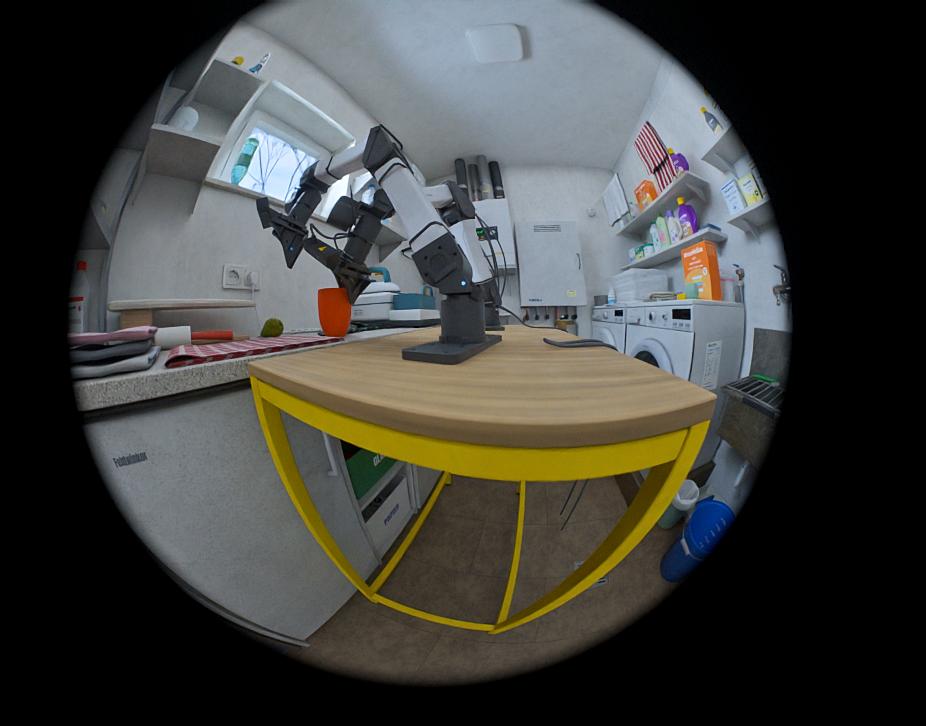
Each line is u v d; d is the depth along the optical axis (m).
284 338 0.409
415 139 1.328
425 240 0.272
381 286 0.929
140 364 0.063
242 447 0.185
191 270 0.315
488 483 0.920
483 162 1.525
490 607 0.196
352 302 0.489
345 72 0.531
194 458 0.106
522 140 1.231
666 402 0.055
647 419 0.055
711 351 0.268
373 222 0.400
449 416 0.094
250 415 0.212
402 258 1.539
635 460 0.056
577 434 0.070
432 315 0.888
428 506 0.672
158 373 0.082
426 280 0.275
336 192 0.962
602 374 0.121
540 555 0.383
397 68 0.576
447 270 0.250
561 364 0.165
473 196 1.718
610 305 1.103
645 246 0.916
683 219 0.436
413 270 1.717
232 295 0.465
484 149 1.438
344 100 0.718
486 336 0.273
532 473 0.079
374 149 0.287
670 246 0.600
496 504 0.750
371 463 0.519
